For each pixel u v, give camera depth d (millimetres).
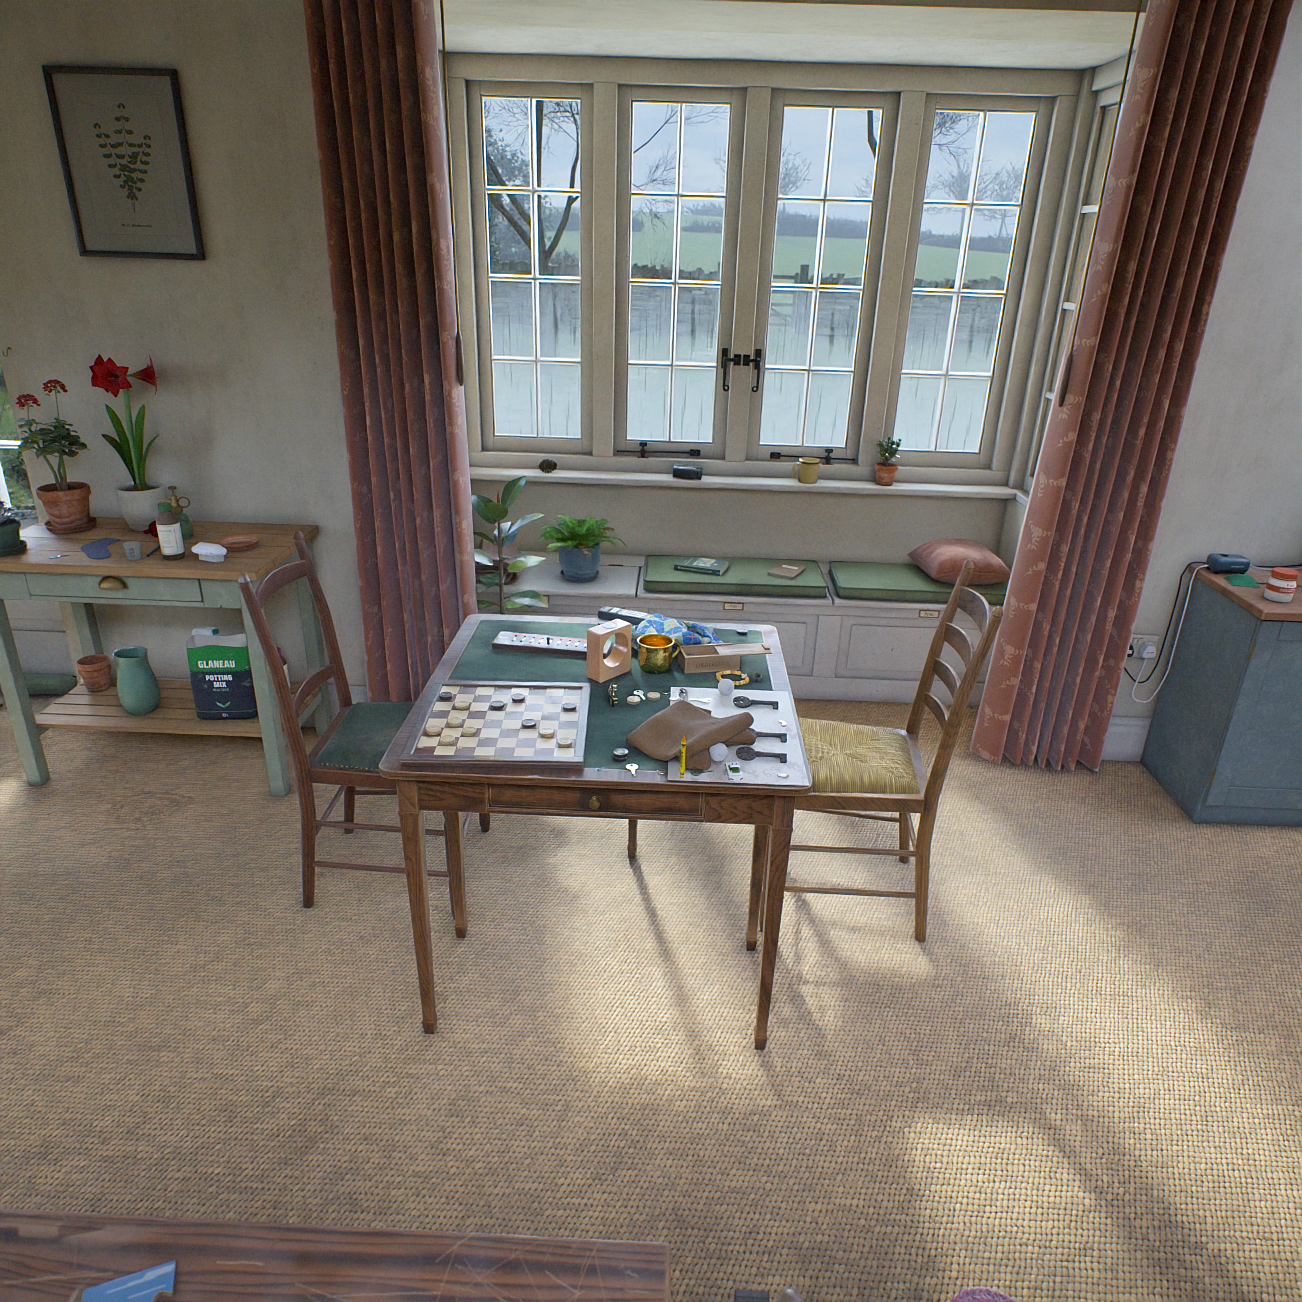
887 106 3420
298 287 2873
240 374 2983
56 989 2236
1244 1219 1786
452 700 2085
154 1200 1757
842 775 2373
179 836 2816
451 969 2336
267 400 3013
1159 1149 1922
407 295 2754
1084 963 2423
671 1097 2004
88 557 2773
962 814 3053
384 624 3156
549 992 2274
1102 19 2609
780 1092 2024
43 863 2677
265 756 2973
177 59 2641
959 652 2399
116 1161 1828
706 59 3338
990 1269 1684
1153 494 2919
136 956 2345
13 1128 1888
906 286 3662
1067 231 3480
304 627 3231
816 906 2602
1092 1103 2022
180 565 2731
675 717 2001
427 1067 2057
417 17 2416
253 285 2875
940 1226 1755
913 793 2337
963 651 2364
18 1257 826
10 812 2905
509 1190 1796
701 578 3633
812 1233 1736
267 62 2636
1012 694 3213
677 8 2638
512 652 2366
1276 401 2913
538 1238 856
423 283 2720
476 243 3650
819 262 3641
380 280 2754
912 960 2415
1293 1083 2087
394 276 2741
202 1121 1916
